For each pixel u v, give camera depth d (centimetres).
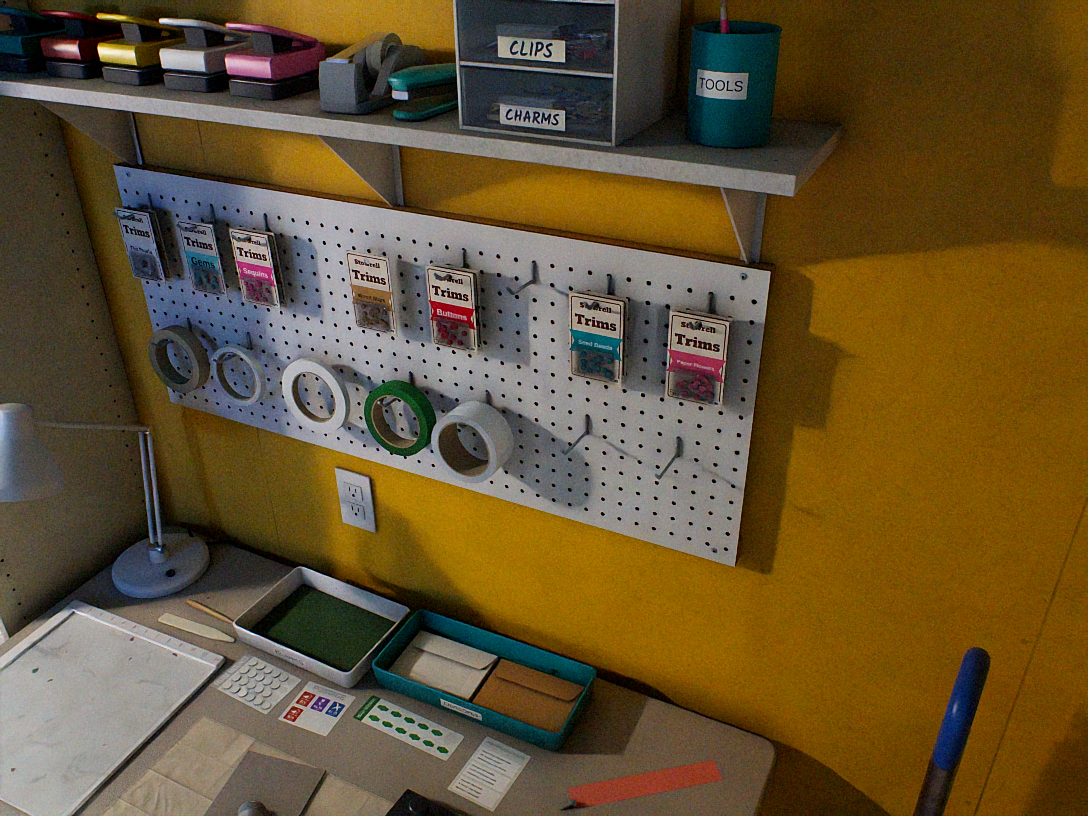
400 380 135.4
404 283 126.5
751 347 107.5
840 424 109.8
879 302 101.0
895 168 93.9
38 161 144.6
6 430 131.2
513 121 89.9
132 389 171.0
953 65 87.3
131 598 163.3
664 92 95.5
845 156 95.6
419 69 95.9
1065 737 115.7
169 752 134.5
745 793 128.0
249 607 155.3
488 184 116.4
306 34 118.2
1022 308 94.6
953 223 93.8
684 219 106.7
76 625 156.5
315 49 109.3
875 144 93.7
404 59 103.6
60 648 151.9
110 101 111.0
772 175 79.5
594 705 141.7
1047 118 85.8
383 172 119.2
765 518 120.8
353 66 96.7
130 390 171.4
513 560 146.0
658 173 84.1
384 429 136.2
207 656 149.5
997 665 115.3
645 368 115.4
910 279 98.3
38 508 158.6
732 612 130.8
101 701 142.1
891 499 111.3
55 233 150.0
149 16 128.4
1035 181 88.7
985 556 109.2
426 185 120.6
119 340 165.9
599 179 109.2
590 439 124.5
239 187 132.1
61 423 140.8
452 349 123.3
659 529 126.3
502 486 136.0
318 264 132.1
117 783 130.1
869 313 102.1
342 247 128.6
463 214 120.1
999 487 104.5
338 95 98.4
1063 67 83.4
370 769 131.9
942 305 98.1
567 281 114.7
